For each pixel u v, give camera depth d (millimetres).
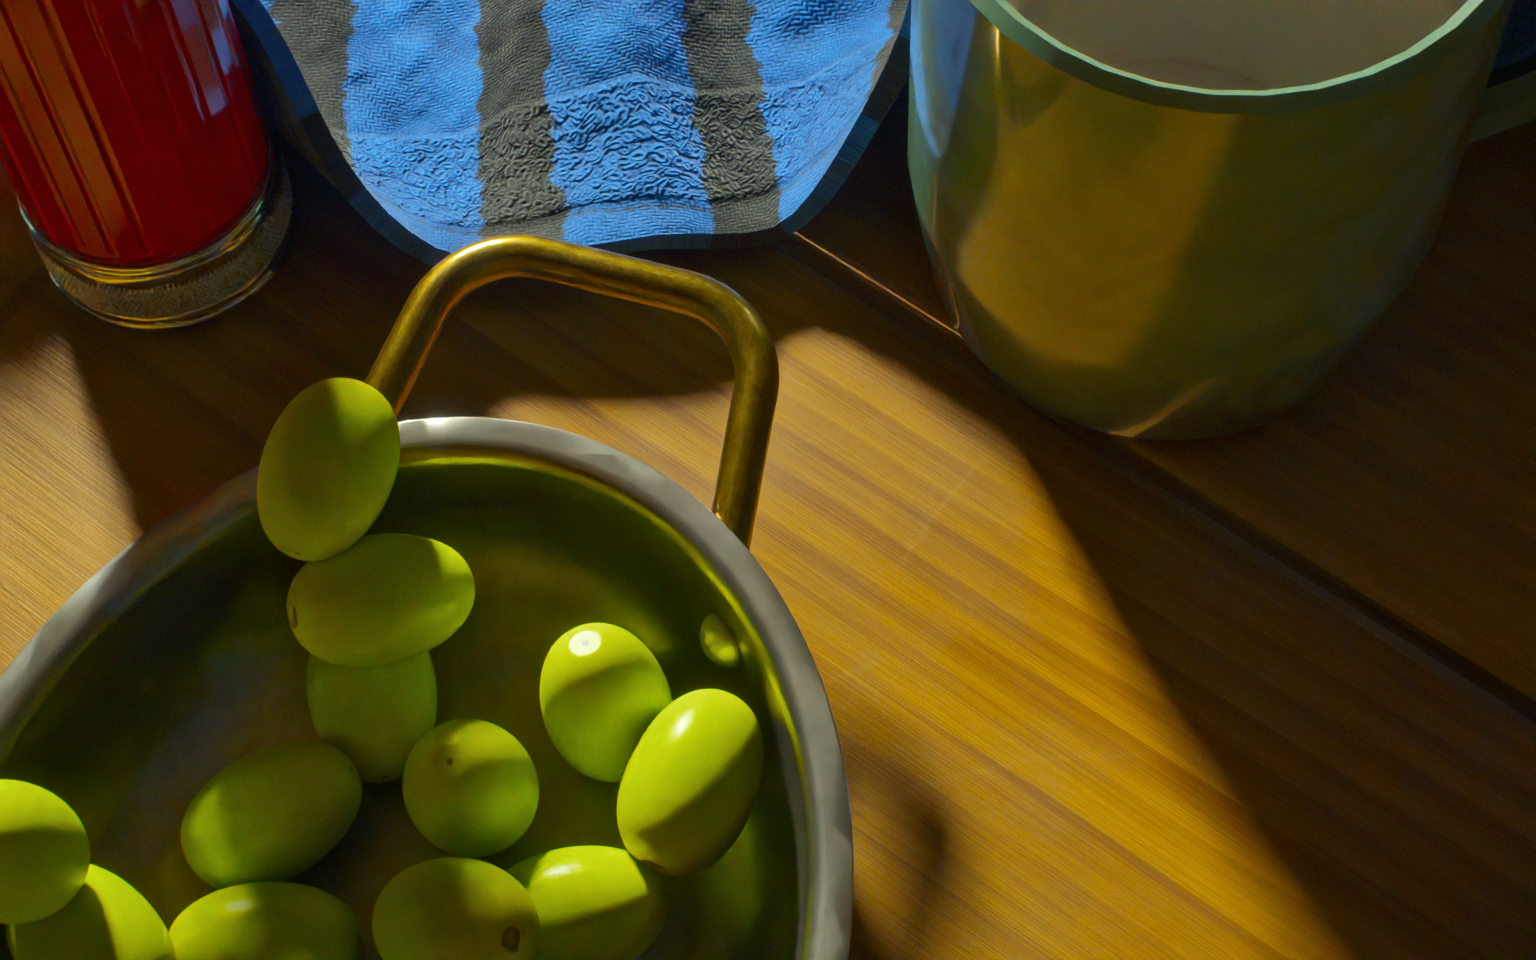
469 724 384
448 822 381
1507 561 420
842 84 455
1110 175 365
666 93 457
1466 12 353
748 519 395
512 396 441
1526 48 451
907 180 459
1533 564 420
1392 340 441
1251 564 422
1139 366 404
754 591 388
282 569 411
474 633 418
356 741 395
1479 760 404
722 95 462
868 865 400
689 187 448
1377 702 410
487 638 418
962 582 422
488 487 407
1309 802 402
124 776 404
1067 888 397
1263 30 451
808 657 382
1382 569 421
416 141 462
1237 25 452
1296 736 407
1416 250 402
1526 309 443
